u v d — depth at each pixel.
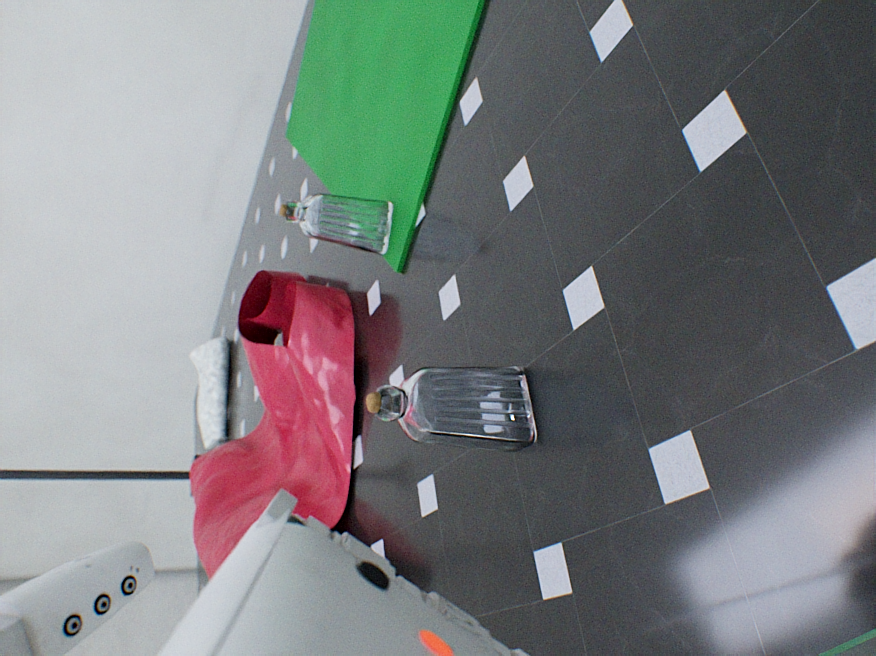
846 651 0.911
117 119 0.973
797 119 0.208
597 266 0.288
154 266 1.200
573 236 0.306
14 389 1.346
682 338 0.242
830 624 0.182
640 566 0.248
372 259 0.535
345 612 0.078
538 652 0.297
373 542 0.475
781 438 0.203
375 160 0.541
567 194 0.313
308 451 0.629
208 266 1.233
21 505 1.670
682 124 0.252
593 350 0.285
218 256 1.221
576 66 0.316
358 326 0.548
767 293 0.212
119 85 0.936
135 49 0.904
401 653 0.078
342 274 0.598
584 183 0.302
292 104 0.834
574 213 0.307
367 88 0.578
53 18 0.846
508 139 0.366
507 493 0.332
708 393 0.229
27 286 1.160
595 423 0.279
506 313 0.350
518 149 0.355
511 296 0.347
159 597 2.103
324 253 0.655
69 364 1.333
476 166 0.395
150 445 1.614
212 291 1.283
